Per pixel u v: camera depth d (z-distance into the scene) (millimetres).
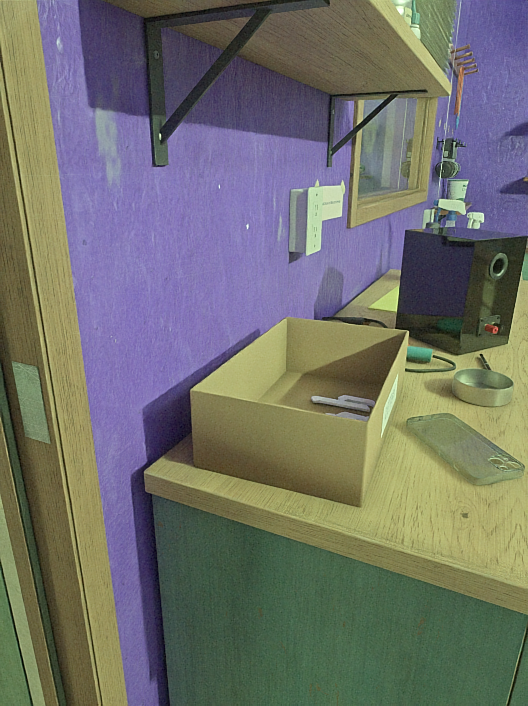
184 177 602
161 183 564
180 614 657
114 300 524
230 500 537
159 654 726
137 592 648
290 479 542
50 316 446
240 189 732
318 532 500
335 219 1166
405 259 1021
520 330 1097
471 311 920
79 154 452
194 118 602
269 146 797
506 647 463
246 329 823
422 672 515
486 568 442
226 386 641
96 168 473
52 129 418
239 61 675
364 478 509
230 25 521
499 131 2944
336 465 514
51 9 403
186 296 646
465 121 3001
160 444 644
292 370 857
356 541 483
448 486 557
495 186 3041
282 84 805
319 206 936
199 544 598
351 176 1214
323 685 584
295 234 918
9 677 975
